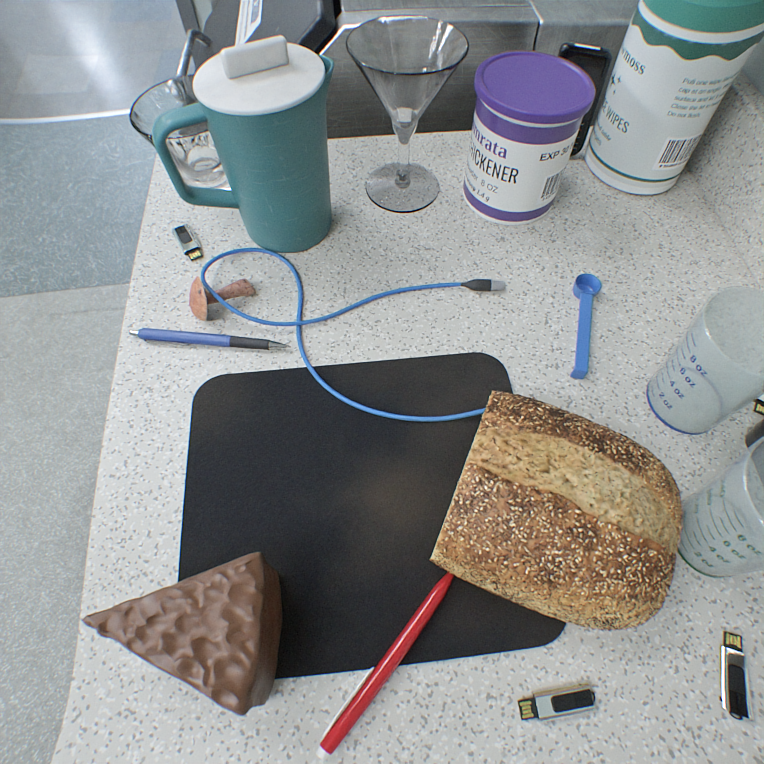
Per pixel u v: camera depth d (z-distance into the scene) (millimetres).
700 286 485
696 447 403
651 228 521
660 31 411
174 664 263
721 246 512
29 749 1036
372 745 304
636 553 298
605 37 579
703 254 505
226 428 404
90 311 1584
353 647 330
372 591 347
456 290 478
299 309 460
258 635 275
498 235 513
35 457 1345
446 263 494
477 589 348
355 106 631
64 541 1239
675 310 470
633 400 423
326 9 547
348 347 446
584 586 293
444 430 405
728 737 308
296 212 454
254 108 360
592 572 292
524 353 445
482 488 302
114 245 1721
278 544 361
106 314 1579
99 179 1889
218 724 308
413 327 457
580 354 429
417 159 568
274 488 381
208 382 424
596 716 312
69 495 1297
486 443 318
